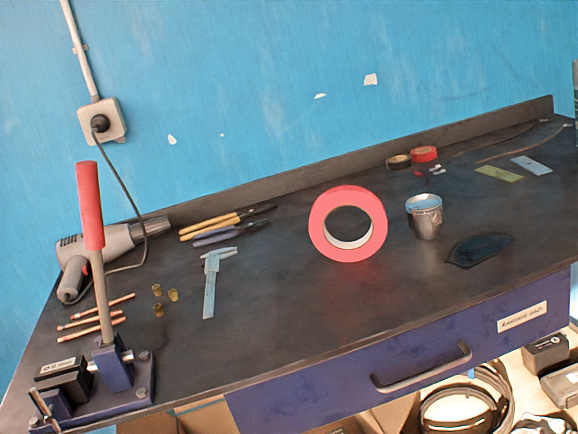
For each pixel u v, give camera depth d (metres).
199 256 0.953
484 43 1.170
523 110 1.225
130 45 1.001
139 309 0.813
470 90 1.202
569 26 1.206
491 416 1.130
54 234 1.089
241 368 0.614
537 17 1.179
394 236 0.842
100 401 0.589
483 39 1.166
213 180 1.133
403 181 1.058
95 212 0.535
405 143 1.181
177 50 1.026
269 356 0.624
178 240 1.051
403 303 0.661
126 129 1.044
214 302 0.781
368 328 0.630
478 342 0.711
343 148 1.178
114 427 1.290
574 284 1.499
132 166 1.082
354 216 0.955
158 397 0.594
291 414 0.676
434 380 0.715
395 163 1.121
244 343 0.662
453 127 1.196
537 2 1.166
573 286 1.501
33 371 0.701
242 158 1.132
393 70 1.143
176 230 1.108
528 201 0.836
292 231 0.959
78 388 0.581
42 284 1.119
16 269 1.093
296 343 0.637
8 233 1.064
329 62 1.105
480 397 1.182
